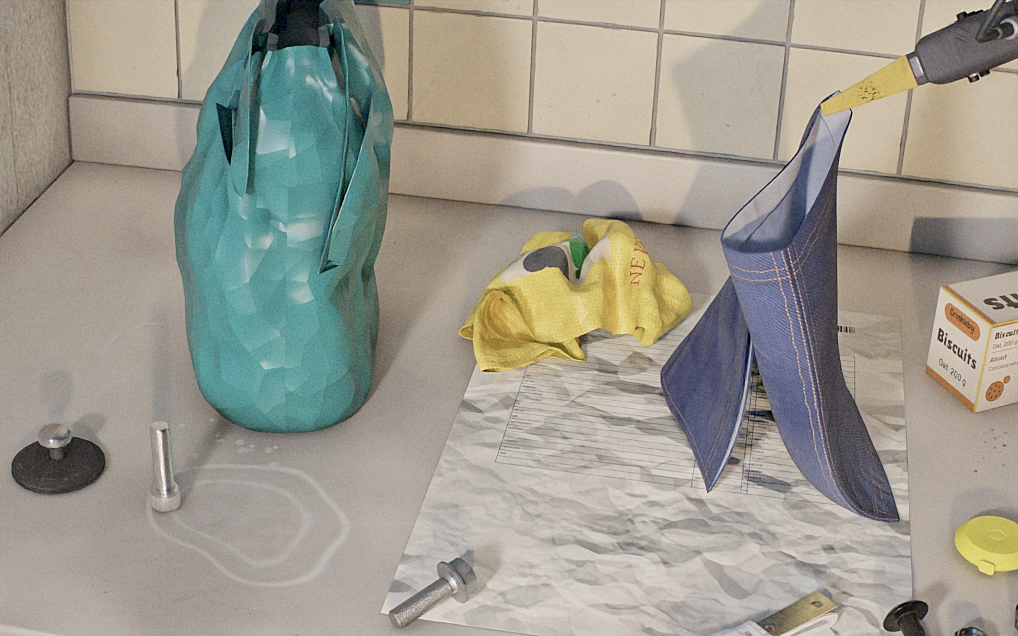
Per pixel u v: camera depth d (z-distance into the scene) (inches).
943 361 45.85
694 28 51.44
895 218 52.87
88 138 56.47
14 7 51.04
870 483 40.99
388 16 52.95
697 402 42.77
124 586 37.03
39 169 54.59
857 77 51.24
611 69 52.53
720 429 41.04
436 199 55.36
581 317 46.24
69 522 39.01
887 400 45.34
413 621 36.51
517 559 38.58
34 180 54.30
